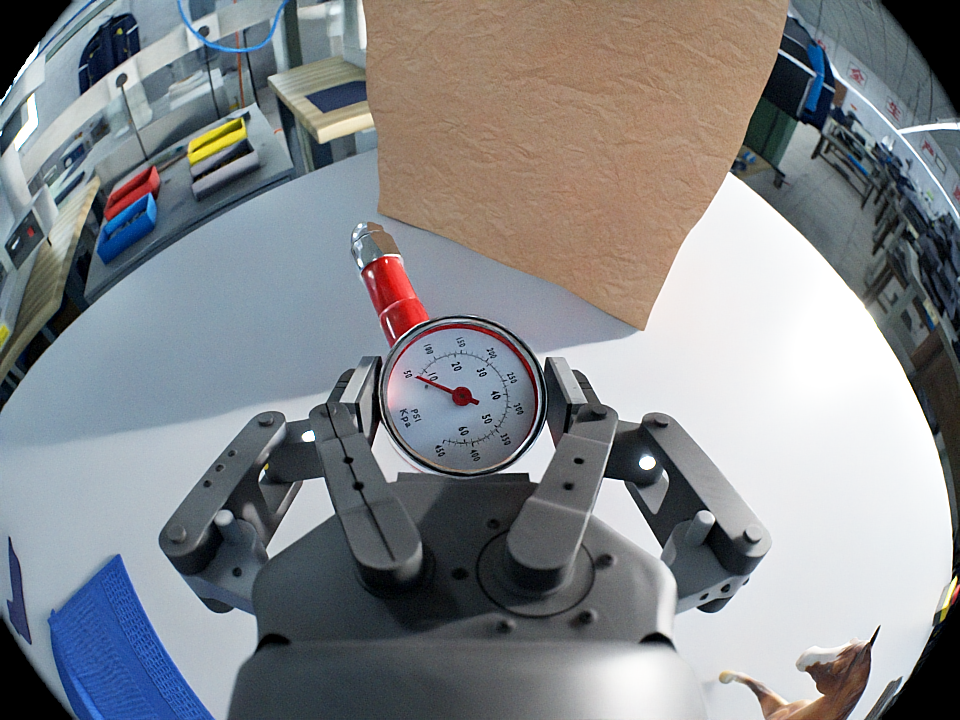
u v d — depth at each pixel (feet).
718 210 1.314
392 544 0.198
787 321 1.026
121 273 1.455
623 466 0.361
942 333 1.803
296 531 0.662
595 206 0.781
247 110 2.219
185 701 0.374
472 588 0.202
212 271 1.003
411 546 0.198
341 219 1.123
